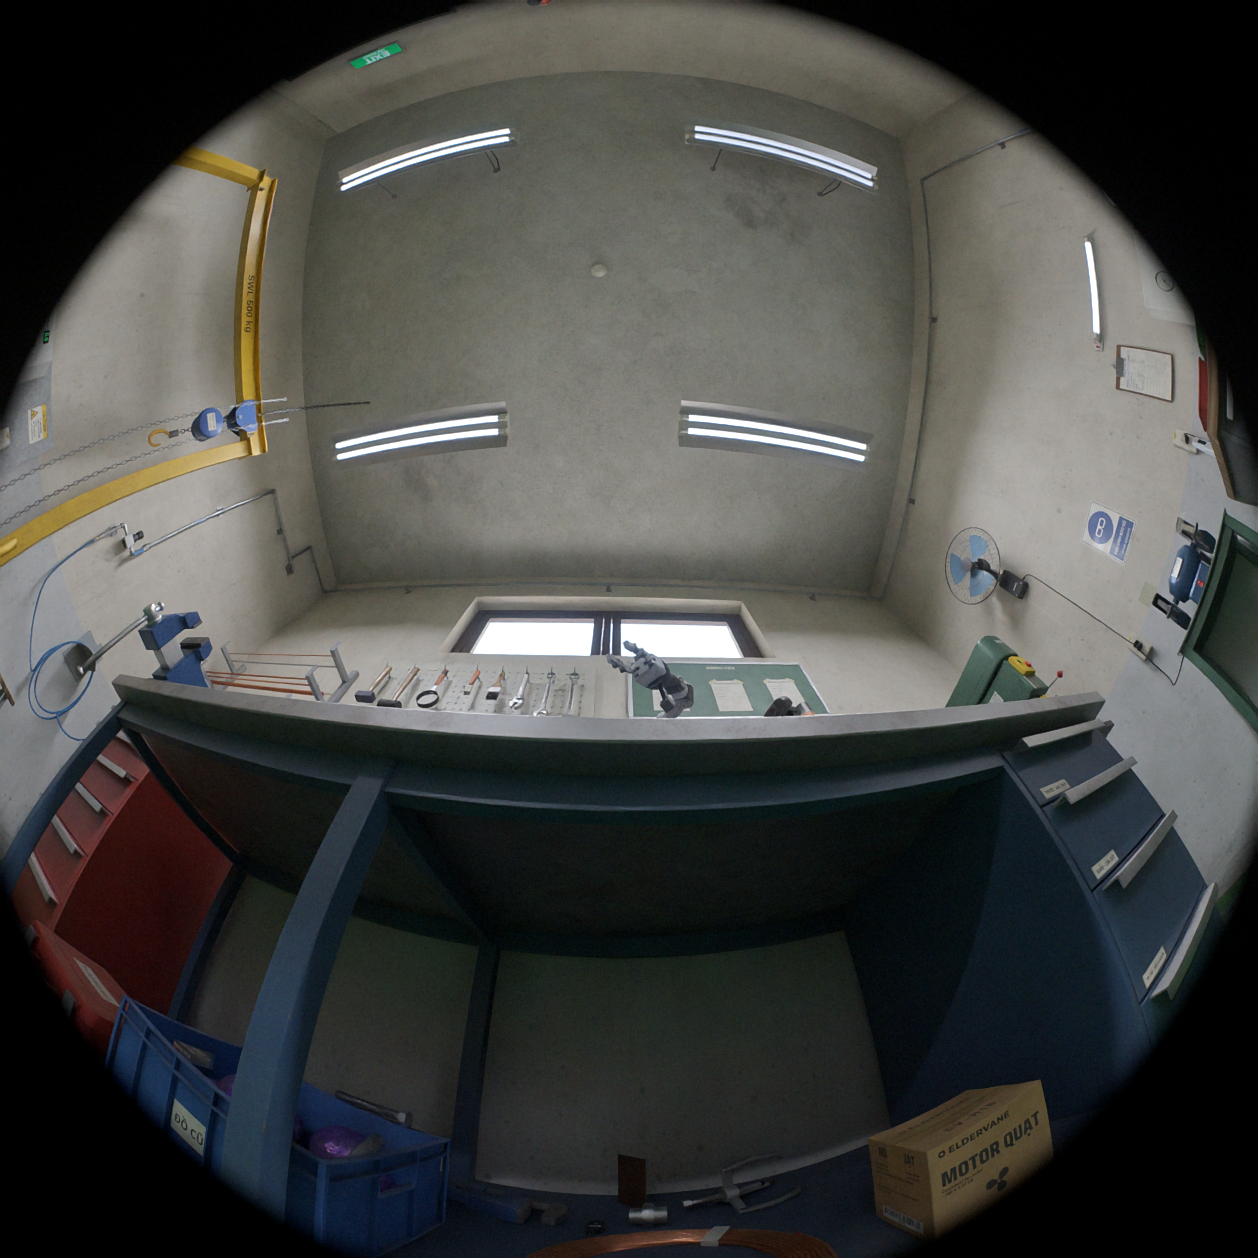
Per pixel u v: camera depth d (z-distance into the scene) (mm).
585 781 421
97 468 493
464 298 1702
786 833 519
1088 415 668
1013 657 1042
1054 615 1117
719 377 2050
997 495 1411
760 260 1569
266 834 614
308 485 2219
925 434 1914
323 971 211
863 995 587
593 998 677
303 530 2256
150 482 680
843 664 1903
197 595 1336
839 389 2024
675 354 1977
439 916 752
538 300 1759
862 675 1817
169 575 1112
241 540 1646
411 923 732
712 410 1850
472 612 2436
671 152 1099
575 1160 325
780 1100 424
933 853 527
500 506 2509
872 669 1866
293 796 499
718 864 562
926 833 560
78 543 483
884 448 2217
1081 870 218
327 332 1660
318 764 400
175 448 962
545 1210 169
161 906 405
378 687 1585
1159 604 448
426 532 2582
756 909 700
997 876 361
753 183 1209
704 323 1854
